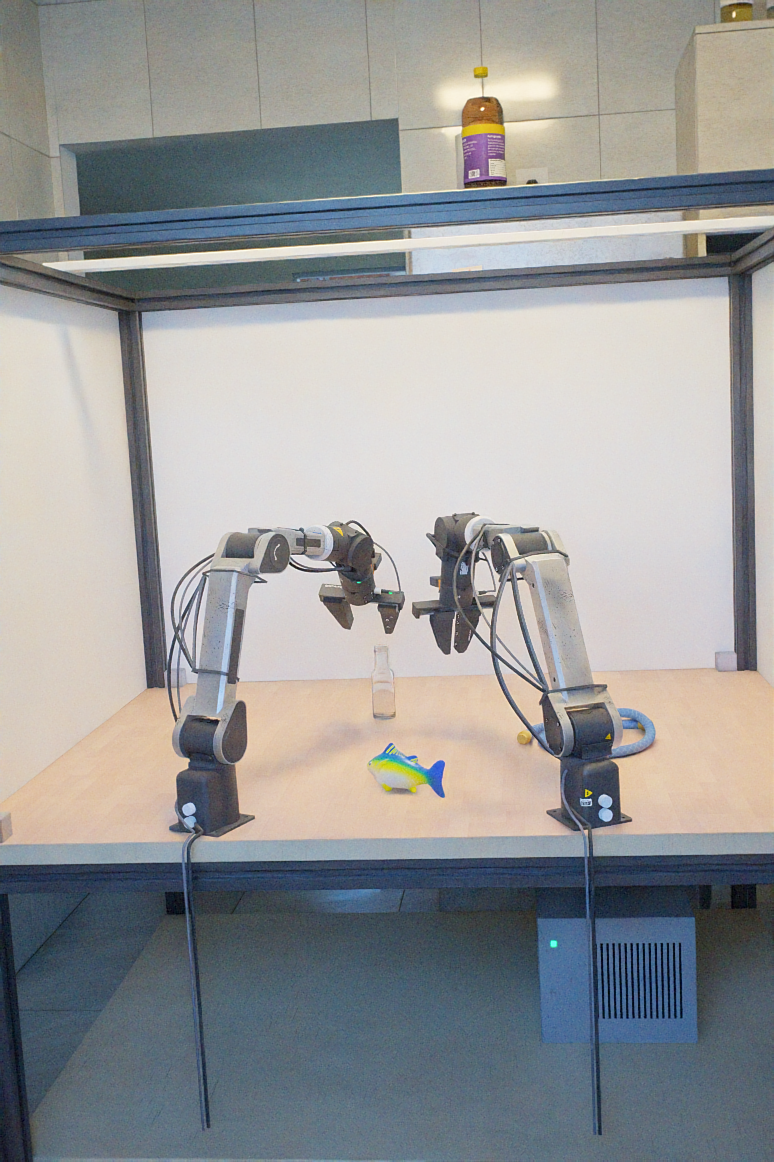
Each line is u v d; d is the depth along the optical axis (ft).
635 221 8.853
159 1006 7.776
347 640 9.002
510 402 8.665
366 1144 6.203
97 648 8.030
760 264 7.741
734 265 8.277
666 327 8.499
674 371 8.532
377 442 8.790
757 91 9.476
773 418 7.769
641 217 8.845
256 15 11.143
